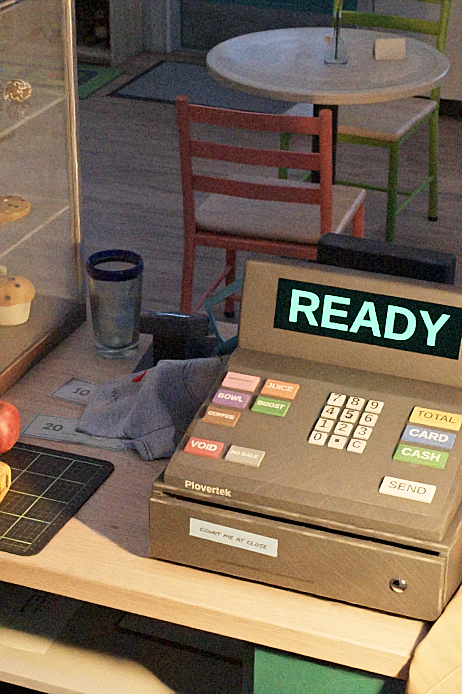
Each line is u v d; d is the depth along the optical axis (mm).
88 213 5290
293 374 1905
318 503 1732
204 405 1873
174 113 6297
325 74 4250
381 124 4765
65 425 2135
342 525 1721
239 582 1804
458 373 1862
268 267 1922
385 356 1890
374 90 4119
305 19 6900
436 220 5253
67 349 2349
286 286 1918
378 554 1701
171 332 2201
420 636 1715
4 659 2016
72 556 1849
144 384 2104
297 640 1734
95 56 6893
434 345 1865
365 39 4581
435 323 1859
